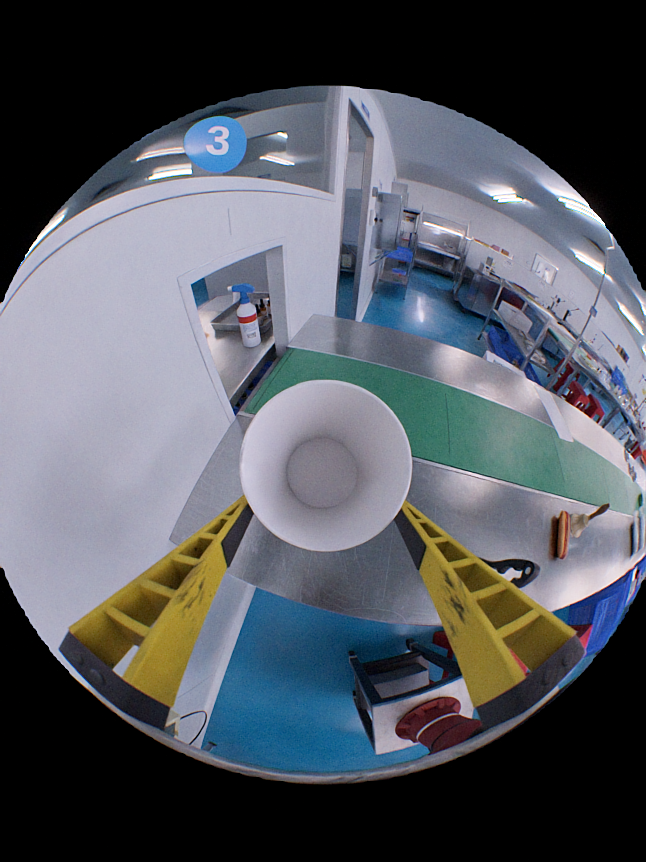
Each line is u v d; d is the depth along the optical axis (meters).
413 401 0.591
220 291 1.270
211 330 0.840
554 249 2.255
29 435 0.078
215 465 0.461
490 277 2.406
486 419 0.570
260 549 0.368
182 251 0.213
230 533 0.076
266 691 0.566
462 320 2.790
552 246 2.226
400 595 0.324
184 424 0.364
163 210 0.133
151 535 0.308
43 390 0.092
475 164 0.757
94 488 0.186
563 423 0.598
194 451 0.411
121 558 0.229
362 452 0.161
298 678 0.637
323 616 0.853
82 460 0.165
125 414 0.229
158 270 0.194
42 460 0.100
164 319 0.246
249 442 0.103
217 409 0.458
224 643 0.687
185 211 0.167
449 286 4.020
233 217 0.261
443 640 0.675
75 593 0.110
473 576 0.055
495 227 2.966
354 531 0.105
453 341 2.323
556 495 0.420
